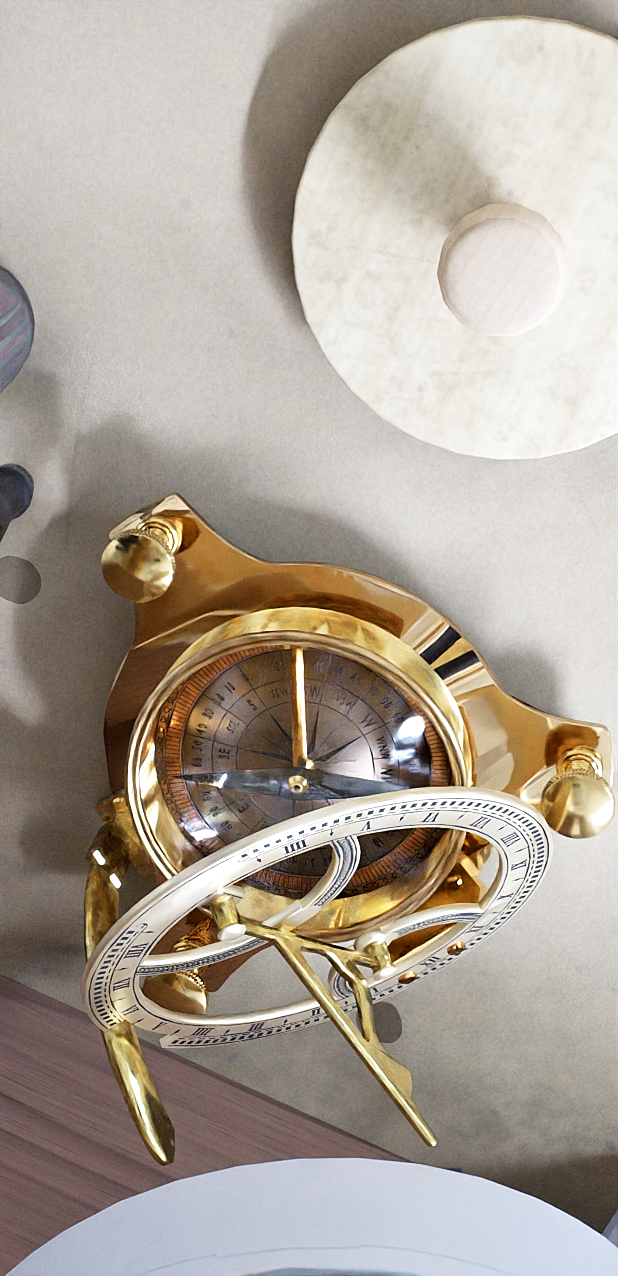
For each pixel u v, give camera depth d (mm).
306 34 376
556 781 394
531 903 442
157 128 388
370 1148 472
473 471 405
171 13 379
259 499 415
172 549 405
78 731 443
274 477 412
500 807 361
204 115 385
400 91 365
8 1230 401
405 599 403
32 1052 451
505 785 416
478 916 402
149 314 403
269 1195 174
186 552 407
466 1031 458
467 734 413
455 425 388
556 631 416
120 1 379
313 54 378
